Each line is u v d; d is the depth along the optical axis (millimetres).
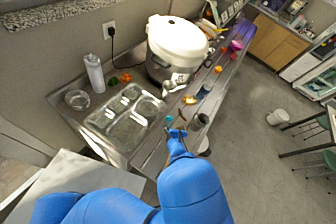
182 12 1478
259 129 2422
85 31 676
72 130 1064
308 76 3181
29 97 635
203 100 1175
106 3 661
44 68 615
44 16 498
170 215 163
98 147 999
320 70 2951
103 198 251
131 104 846
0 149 677
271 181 1974
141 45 1123
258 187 1867
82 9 585
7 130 635
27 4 489
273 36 3088
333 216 1994
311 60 3050
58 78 703
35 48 542
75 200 394
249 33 2218
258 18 3010
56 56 629
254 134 2328
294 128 2728
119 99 862
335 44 2745
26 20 466
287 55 3193
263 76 3369
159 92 1011
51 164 646
